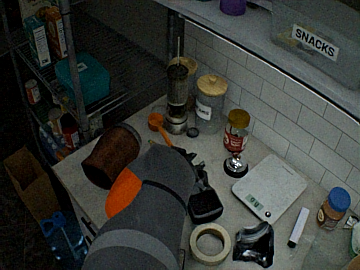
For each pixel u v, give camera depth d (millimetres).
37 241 1818
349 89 601
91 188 990
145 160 566
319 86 612
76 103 1115
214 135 1163
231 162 1030
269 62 685
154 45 1384
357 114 569
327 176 983
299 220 897
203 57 1178
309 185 1025
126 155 957
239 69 1073
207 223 897
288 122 1015
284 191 985
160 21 1278
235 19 767
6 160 1804
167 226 458
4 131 2430
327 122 897
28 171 1997
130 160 973
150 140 1119
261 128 1121
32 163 1983
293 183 1006
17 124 2488
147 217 449
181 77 1005
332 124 886
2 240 1790
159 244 421
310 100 911
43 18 1452
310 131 962
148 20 1333
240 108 1156
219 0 843
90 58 1190
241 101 1136
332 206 840
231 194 996
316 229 913
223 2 767
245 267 835
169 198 488
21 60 3135
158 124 1179
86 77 1109
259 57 700
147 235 421
